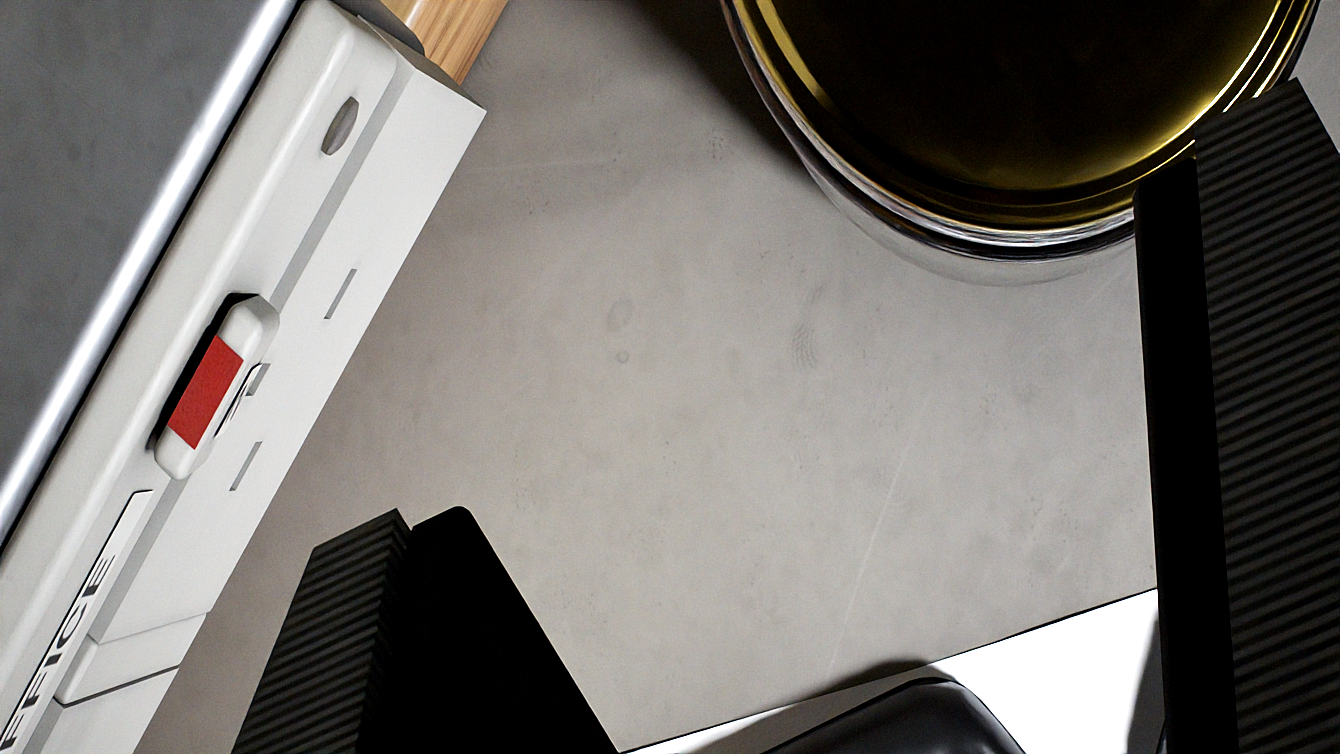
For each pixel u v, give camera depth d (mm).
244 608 534
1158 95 379
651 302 527
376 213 389
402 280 531
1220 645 64
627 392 528
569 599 529
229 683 534
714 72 526
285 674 80
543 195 529
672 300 527
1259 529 64
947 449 522
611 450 528
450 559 80
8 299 339
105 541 351
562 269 529
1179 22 379
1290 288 68
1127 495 519
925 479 523
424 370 531
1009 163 381
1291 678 61
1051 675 520
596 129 528
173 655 417
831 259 524
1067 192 381
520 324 529
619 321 528
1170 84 379
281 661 81
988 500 522
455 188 530
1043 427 521
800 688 525
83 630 364
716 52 526
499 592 82
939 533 523
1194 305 70
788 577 525
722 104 526
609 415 528
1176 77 379
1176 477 67
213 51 337
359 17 366
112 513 347
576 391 528
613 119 528
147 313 339
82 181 338
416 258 531
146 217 338
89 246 338
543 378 529
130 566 368
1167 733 63
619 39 528
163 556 377
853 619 524
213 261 338
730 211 526
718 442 526
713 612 526
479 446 530
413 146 388
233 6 337
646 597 527
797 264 525
